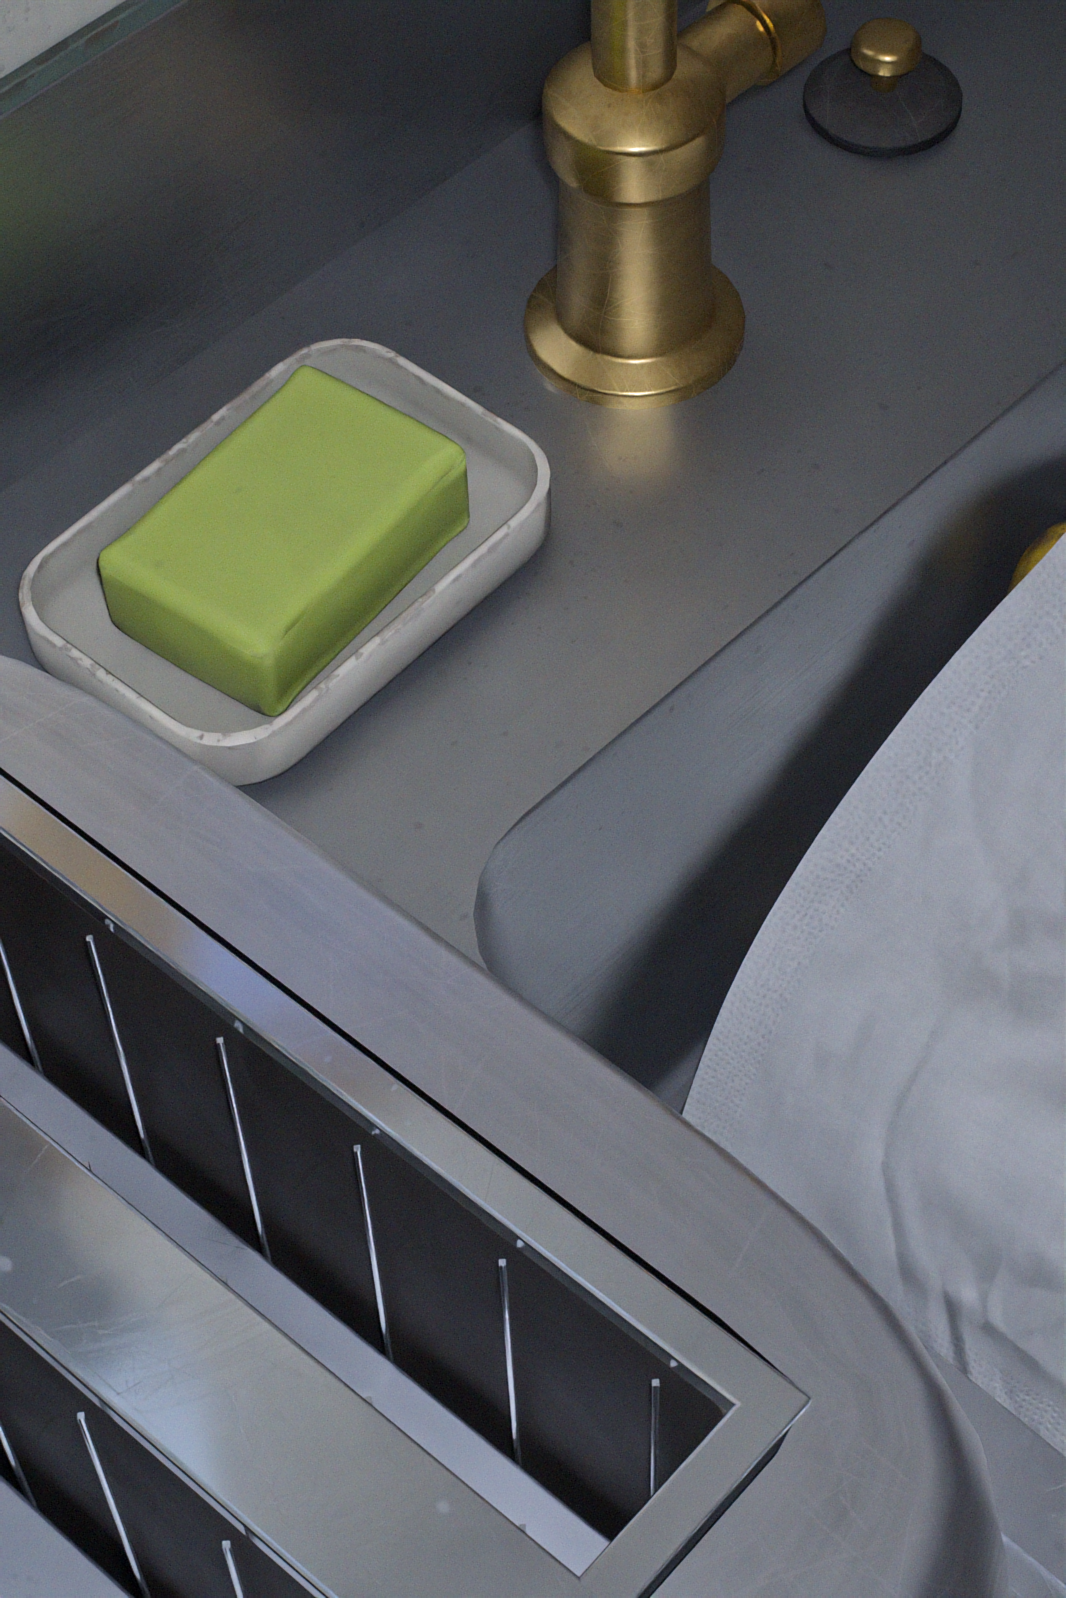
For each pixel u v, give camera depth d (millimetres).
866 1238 752
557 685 714
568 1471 464
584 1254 408
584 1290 406
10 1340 414
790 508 744
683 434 762
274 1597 402
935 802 774
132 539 700
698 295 760
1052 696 775
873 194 815
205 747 680
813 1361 398
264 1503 387
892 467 752
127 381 769
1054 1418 731
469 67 801
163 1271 408
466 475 724
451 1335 460
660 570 735
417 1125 421
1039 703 775
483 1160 417
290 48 741
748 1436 391
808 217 811
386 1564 382
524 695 712
